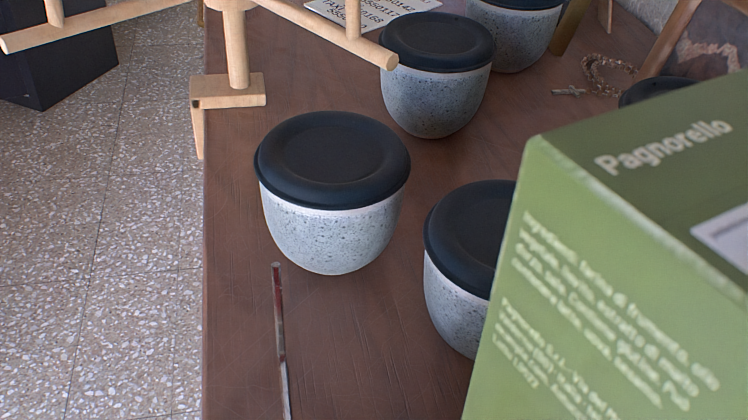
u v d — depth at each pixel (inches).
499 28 22.90
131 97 85.93
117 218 67.96
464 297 12.47
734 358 3.25
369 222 14.44
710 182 3.82
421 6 28.76
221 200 18.21
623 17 29.21
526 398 5.01
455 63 18.59
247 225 17.49
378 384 13.89
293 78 23.57
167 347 55.91
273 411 13.28
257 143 20.38
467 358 14.53
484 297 12.06
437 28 20.33
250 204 18.15
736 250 3.38
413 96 19.39
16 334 56.13
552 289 4.35
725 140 4.17
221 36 25.80
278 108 21.99
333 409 13.38
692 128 4.26
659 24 28.43
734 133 4.24
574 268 4.09
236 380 13.79
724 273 3.24
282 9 18.40
